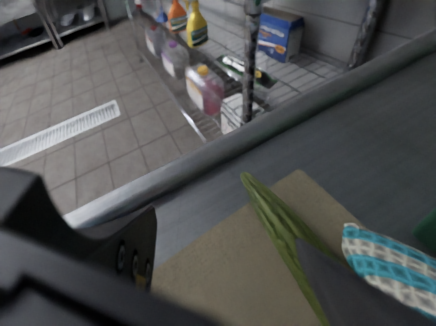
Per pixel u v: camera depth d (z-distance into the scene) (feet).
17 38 8.490
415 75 0.788
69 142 3.839
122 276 0.212
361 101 0.756
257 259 0.494
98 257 0.180
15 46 7.693
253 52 1.303
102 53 6.540
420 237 0.449
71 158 3.532
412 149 0.597
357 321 0.173
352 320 0.180
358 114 0.720
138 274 0.245
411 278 0.355
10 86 6.266
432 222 0.420
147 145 3.367
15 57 8.186
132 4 8.340
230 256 0.509
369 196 0.537
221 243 0.533
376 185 0.552
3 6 6.525
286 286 0.450
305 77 2.392
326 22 1.975
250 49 1.300
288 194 0.582
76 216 0.648
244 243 0.522
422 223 0.439
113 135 3.715
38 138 4.135
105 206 0.651
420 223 0.444
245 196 0.605
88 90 5.068
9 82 6.505
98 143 3.652
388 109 0.708
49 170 3.445
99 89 4.983
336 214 0.524
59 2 9.091
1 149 4.136
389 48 1.608
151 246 0.302
